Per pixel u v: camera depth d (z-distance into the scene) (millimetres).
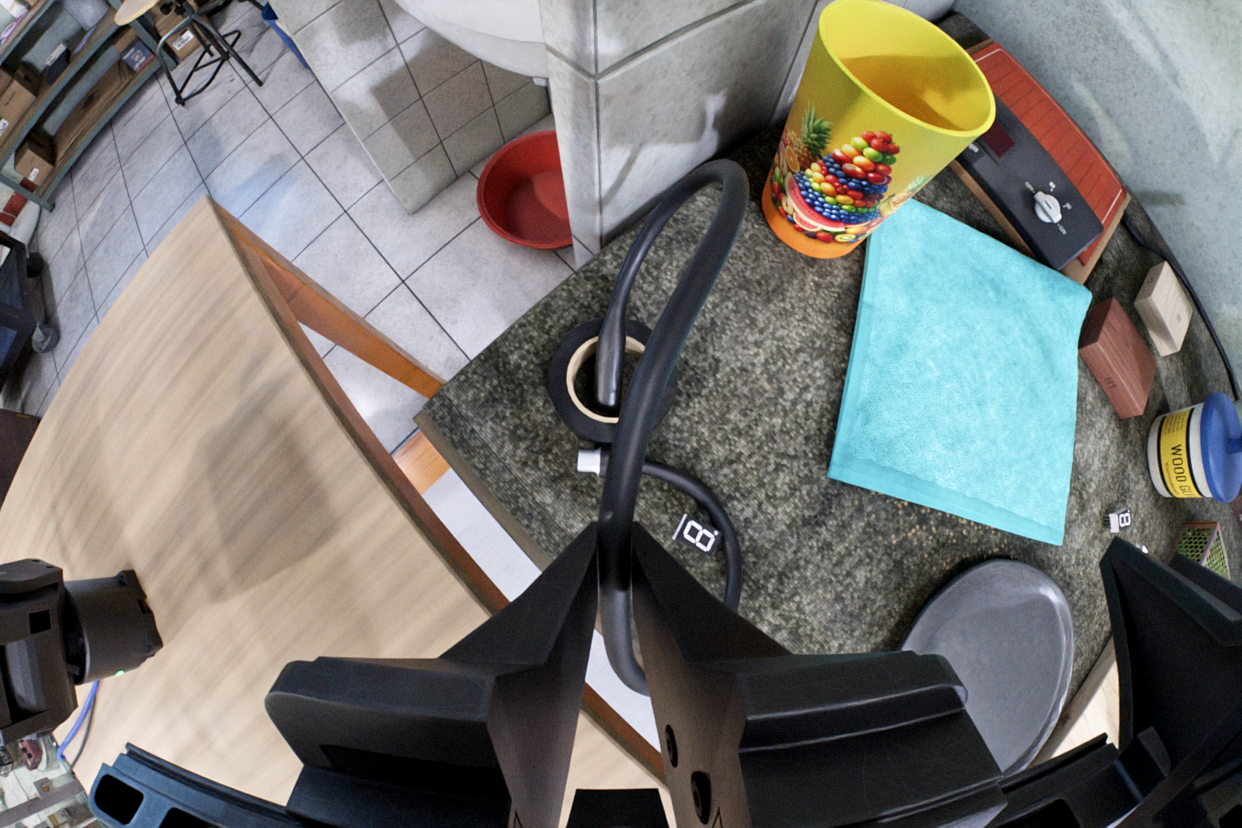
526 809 57
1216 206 203
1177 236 263
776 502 243
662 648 84
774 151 272
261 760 203
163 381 233
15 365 1078
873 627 234
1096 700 206
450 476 789
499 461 246
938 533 241
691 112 216
